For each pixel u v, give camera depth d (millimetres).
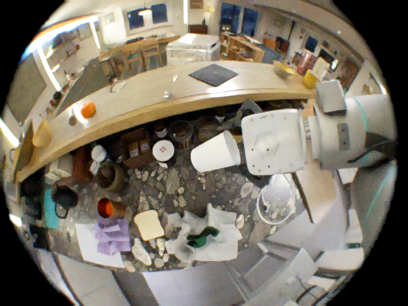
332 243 768
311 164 507
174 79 356
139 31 2547
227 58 2772
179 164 528
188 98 330
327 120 86
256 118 178
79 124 292
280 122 149
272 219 415
